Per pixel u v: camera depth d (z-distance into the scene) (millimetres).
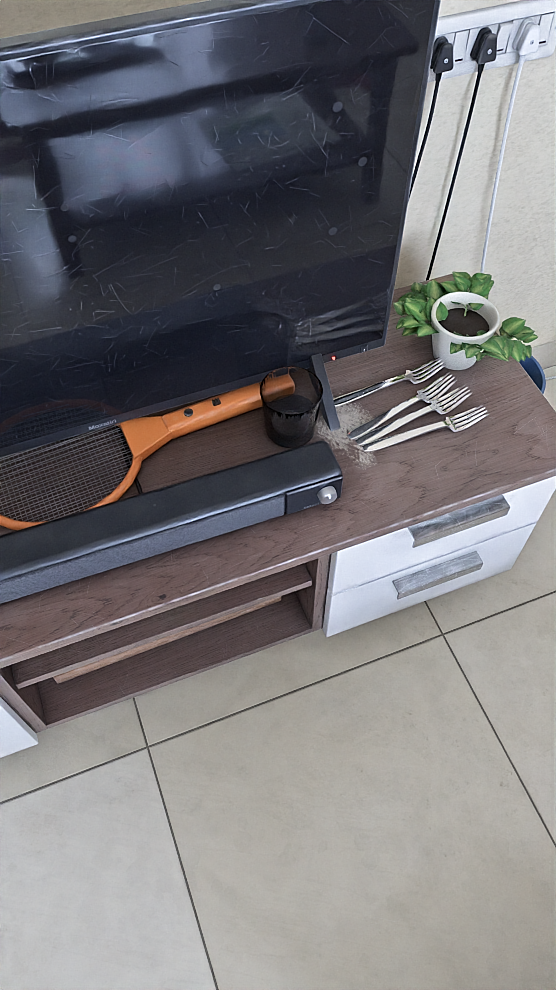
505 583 1554
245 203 876
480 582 1555
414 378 1210
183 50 714
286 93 787
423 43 799
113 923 1223
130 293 919
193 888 1251
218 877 1260
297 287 1013
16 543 977
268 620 1381
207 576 1025
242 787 1337
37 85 691
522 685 1438
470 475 1116
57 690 1309
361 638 1488
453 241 1399
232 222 891
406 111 858
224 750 1371
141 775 1347
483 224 1393
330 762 1360
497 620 1510
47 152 744
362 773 1350
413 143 897
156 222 853
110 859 1274
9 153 731
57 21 870
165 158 795
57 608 999
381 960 1197
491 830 1300
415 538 1113
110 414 1076
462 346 1150
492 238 1432
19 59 669
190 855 1278
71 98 712
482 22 1058
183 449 1140
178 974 1186
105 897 1243
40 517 1058
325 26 746
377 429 1156
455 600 1533
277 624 1377
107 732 1388
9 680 1115
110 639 1178
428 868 1268
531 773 1351
